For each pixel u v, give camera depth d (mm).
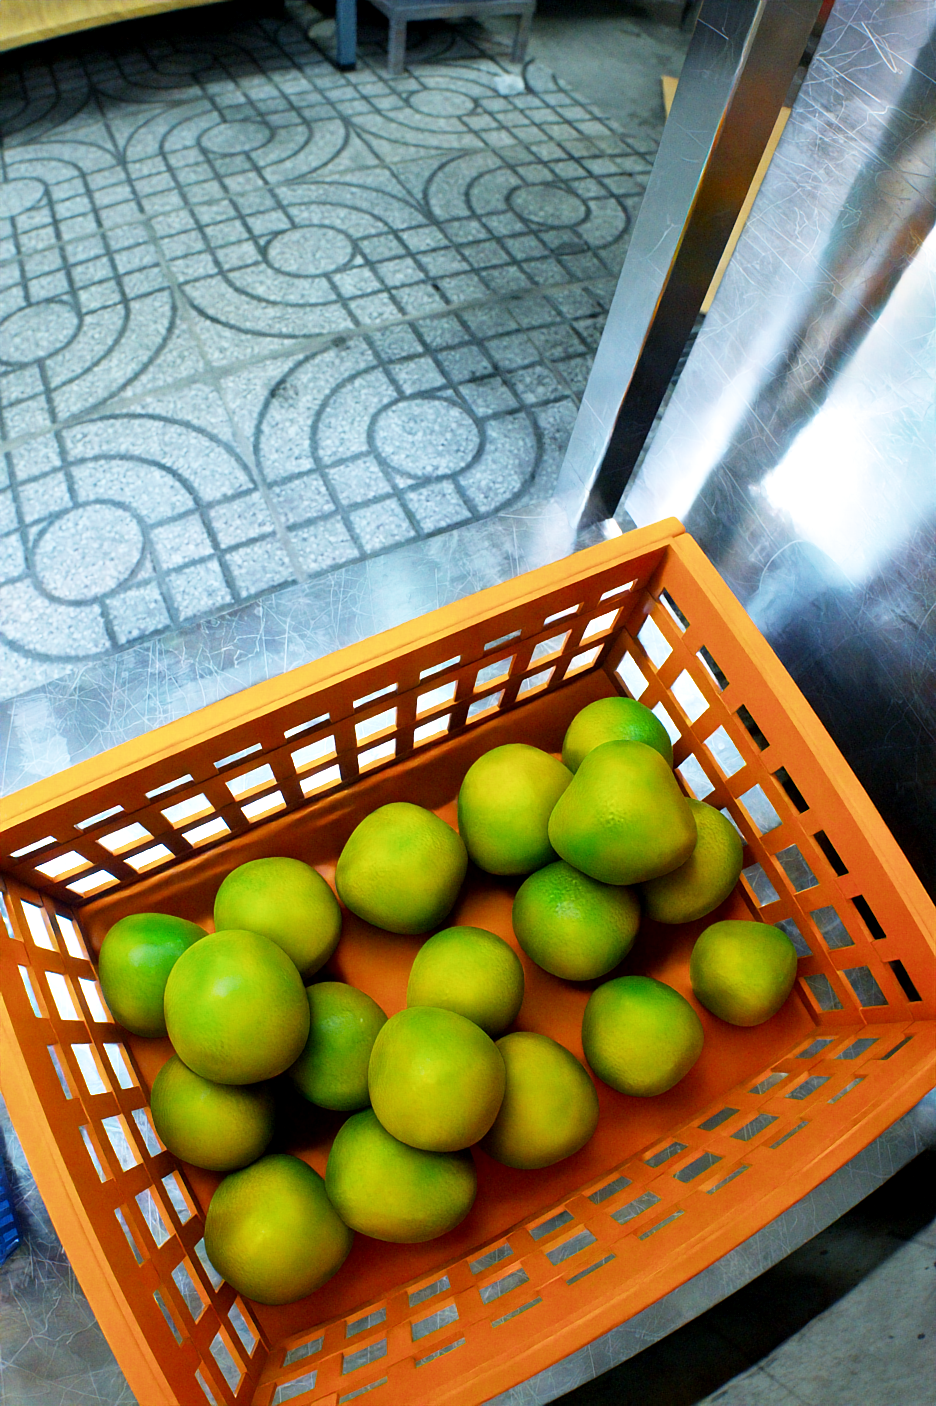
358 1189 338
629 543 411
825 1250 459
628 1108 425
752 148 314
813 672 568
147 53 1292
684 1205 311
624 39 1472
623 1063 381
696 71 291
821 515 498
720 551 622
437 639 378
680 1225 292
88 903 447
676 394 591
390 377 906
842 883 383
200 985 328
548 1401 353
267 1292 315
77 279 956
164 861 453
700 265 380
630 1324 374
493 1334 271
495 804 425
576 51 1406
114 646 731
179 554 780
